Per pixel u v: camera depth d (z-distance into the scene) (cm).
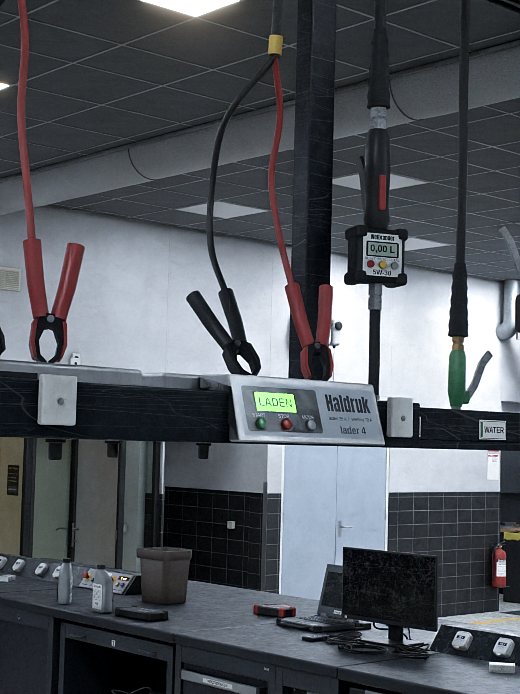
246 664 548.8
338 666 508.5
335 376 1333.8
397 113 700.7
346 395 183.9
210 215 212.1
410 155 882.0
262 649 545.1
